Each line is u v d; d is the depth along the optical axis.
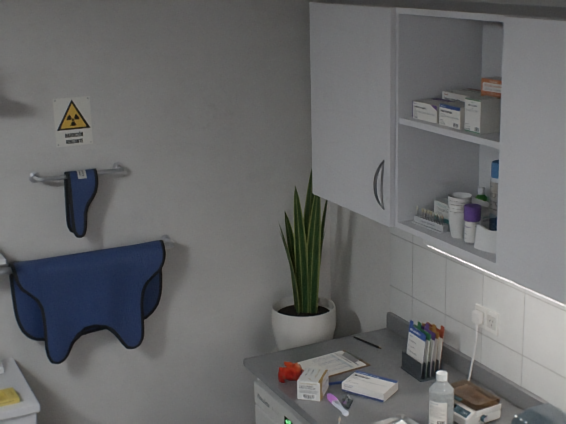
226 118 3.695
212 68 3.627
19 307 3.433
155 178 3.619
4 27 3.263
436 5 2.828
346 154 3.122
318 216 3.603
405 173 2.914
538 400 2.897
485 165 3.003
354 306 3.904
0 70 3.287
